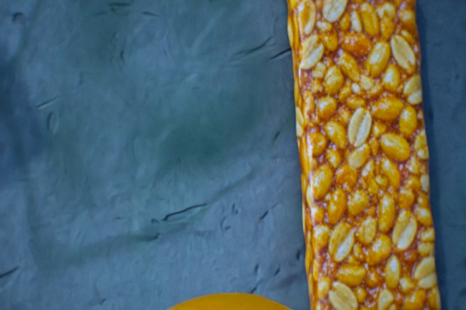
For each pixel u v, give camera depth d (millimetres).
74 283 387
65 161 390
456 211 417
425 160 400
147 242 394
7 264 384
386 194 395
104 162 394
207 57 405
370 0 402
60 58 395
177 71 402
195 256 396
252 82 407
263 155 405
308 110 394
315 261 389
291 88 410
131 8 402
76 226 390
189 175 399
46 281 386
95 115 395
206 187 400
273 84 409
